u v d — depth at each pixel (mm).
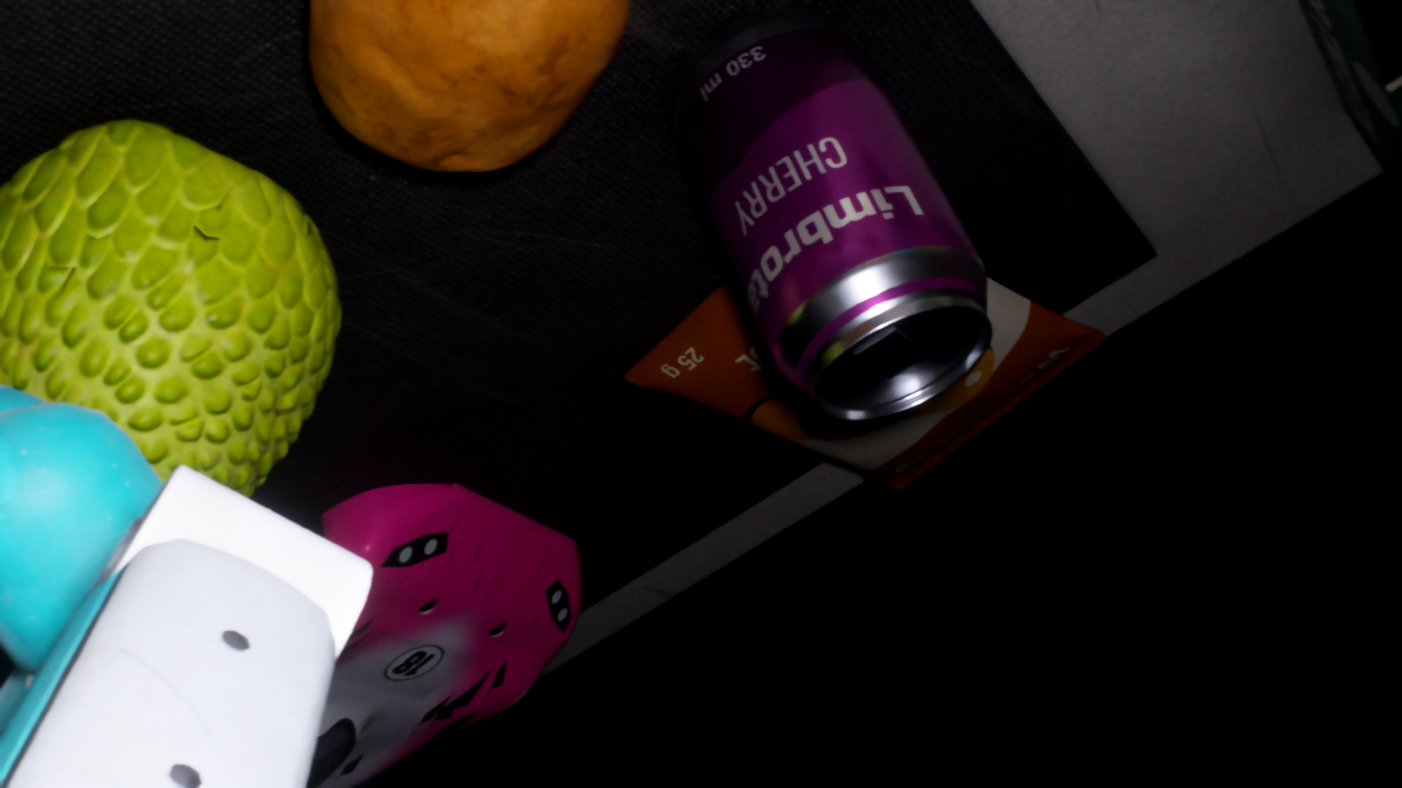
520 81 333
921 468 684
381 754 717
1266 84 578
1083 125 557
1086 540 3329
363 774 726
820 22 427
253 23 377
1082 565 3476
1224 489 3358
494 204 469
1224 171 624
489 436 589
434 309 504
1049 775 5501
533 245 493
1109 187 602
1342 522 3935
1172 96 561
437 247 477
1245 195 648
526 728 3079
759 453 688
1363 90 520
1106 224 618
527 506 651
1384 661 5881
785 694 3523
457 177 452
